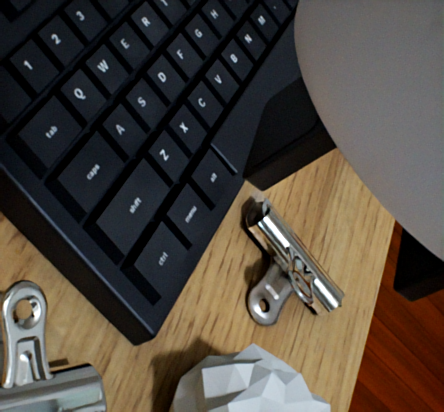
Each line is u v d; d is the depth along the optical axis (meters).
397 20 0.108
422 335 1.829
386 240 0.443
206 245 0.332
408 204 0.120
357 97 0.115
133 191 0.305
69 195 0.283
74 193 0.284
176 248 0.311
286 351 0.359
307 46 0.121
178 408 0.292
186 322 0.326
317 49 0.119
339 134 0.121
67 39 0.305
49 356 0.278
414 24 0.106
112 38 0.323
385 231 0.446
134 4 0.348
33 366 0.257
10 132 0.280
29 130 0.279
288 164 0.141
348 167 0.444
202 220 0.326
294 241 0.368
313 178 0.419
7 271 0.280
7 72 0.280
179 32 0.359
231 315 0.345
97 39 0.325
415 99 0.109
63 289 0.293
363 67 0.113
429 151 0.112
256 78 0.384
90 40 0.314
